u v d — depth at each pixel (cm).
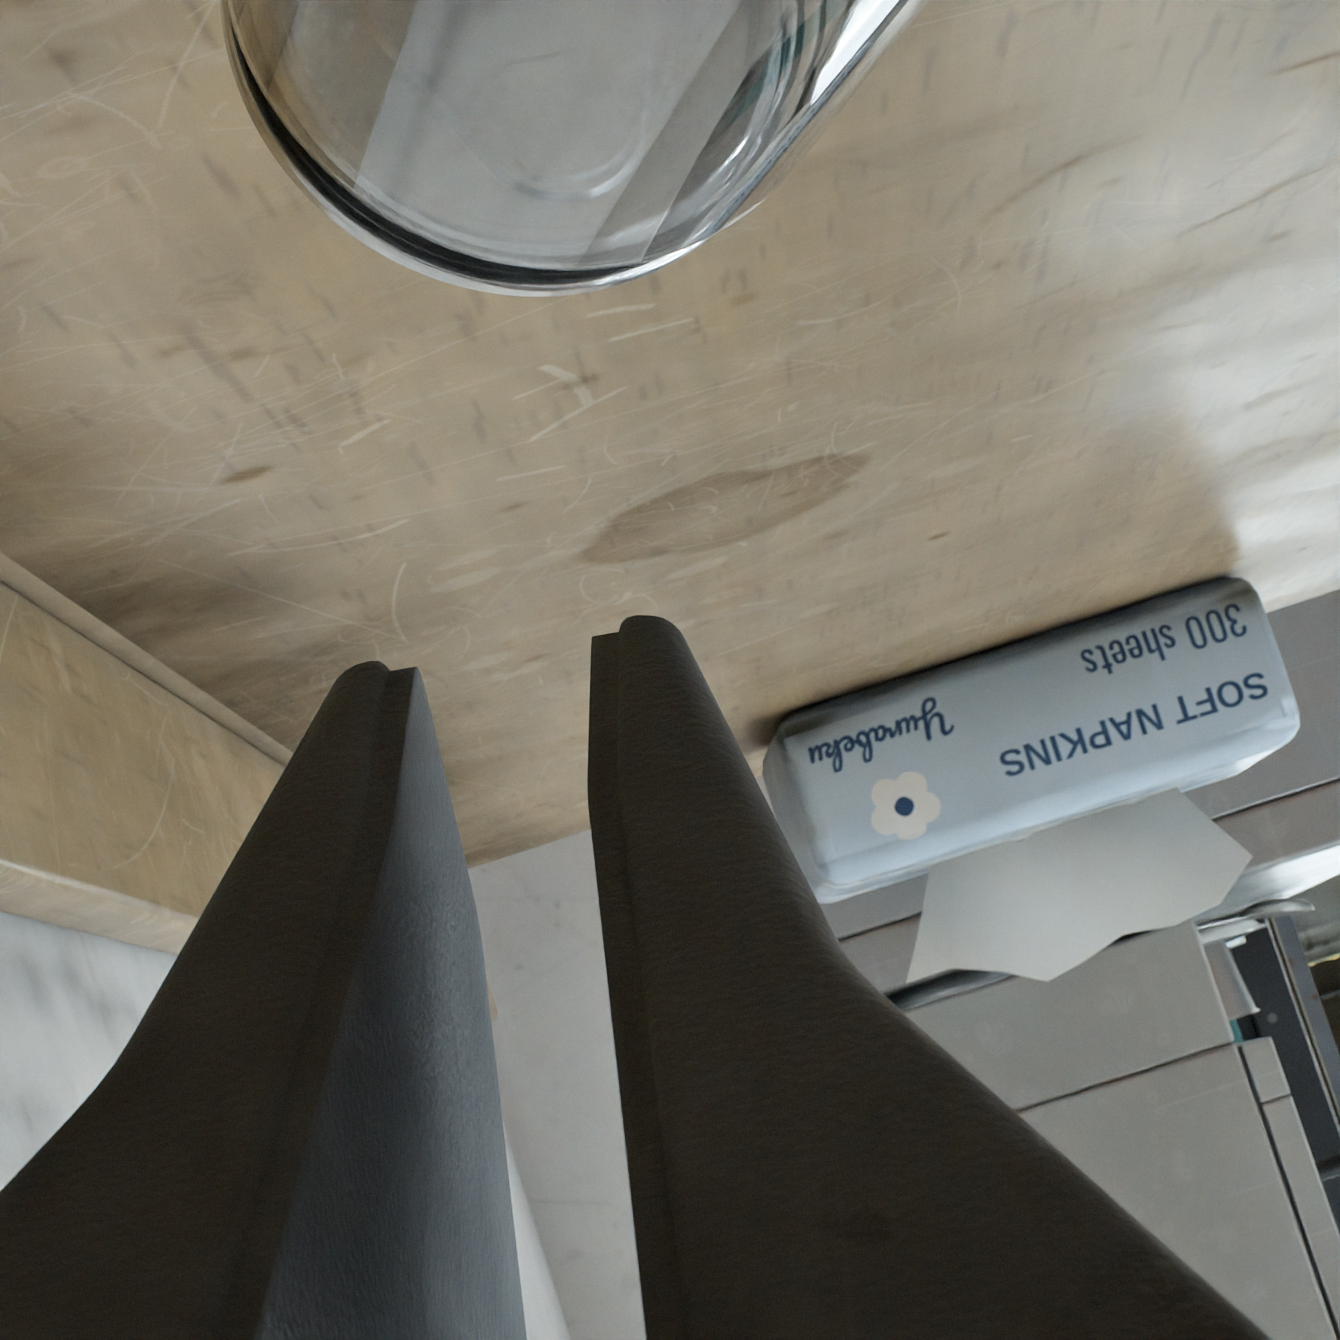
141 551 63.5
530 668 91.9
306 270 49.2
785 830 124.1
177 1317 8.9
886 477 80.6
